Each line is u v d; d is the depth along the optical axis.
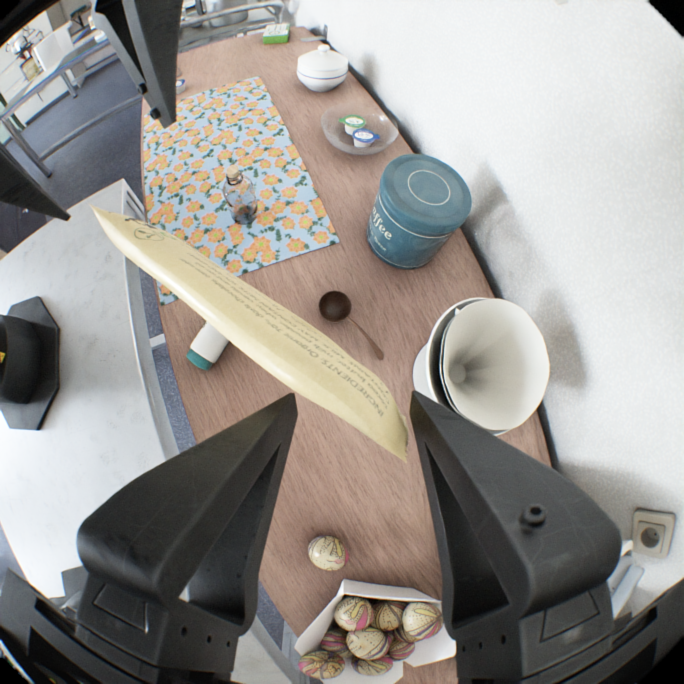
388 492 0.366
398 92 0.447
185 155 0.441
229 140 0.452
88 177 1.387
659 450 0.192
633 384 0.232
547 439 0.414
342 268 0.419
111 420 0.322
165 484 0.052
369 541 0.351
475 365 0.364
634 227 0.183
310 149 0.458
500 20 0.177
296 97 0.487
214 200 0.426
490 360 0.345
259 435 0.075
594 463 0.309
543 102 0.213
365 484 0.366
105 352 0.338
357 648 0.221
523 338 0.304
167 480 0.054
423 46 0.319
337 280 0.415
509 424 0.272
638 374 0.223
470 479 0.053
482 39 0.223
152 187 0.425
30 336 0.302
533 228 0.326
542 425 0.421
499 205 0.368
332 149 0.461
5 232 0.681
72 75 1.383
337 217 0.434
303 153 0.456
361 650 0.218
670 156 0.104
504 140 0.301
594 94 0.147
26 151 1.031
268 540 0.342
